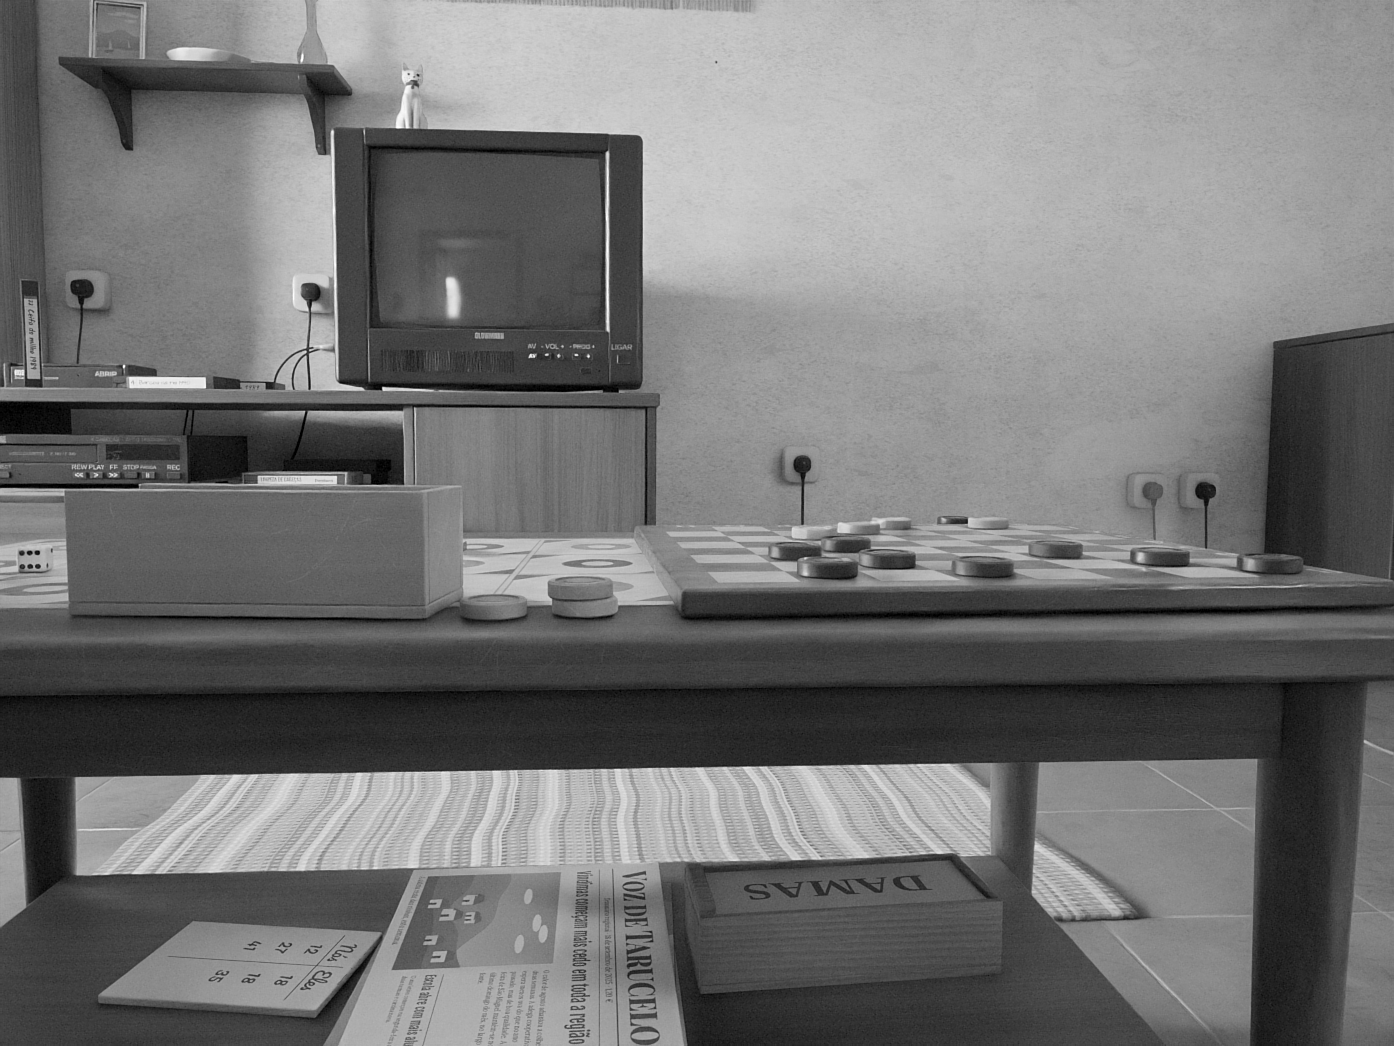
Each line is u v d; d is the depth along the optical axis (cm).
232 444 208.9
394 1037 60.7
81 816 145.5
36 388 182.4
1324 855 50.5
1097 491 250.9
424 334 187.9
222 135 231.3
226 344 234.8
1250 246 248.8
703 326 241.6
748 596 47.6
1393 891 123.5
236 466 211.1
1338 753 50.0
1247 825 144.7
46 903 81.3
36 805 84.8
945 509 248.7
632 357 190.6
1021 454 248.9
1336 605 51.1
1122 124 244.5
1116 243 246.6
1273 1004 52.3
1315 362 233.7
